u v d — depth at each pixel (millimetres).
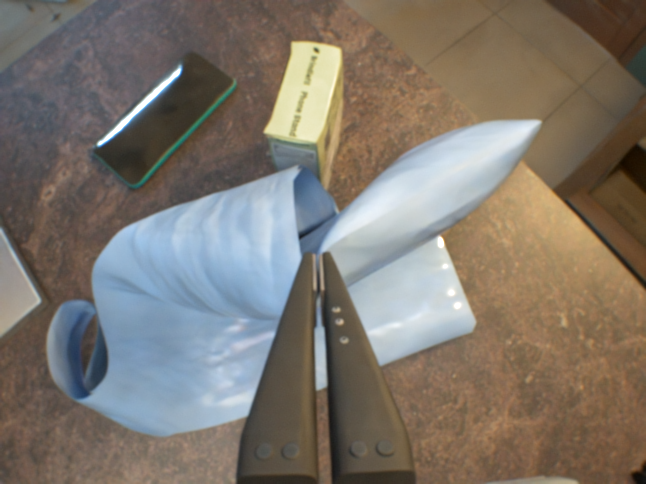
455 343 381
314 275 175
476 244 403
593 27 1439
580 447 354
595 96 1419
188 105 439
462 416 365
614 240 1154
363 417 115
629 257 1141
